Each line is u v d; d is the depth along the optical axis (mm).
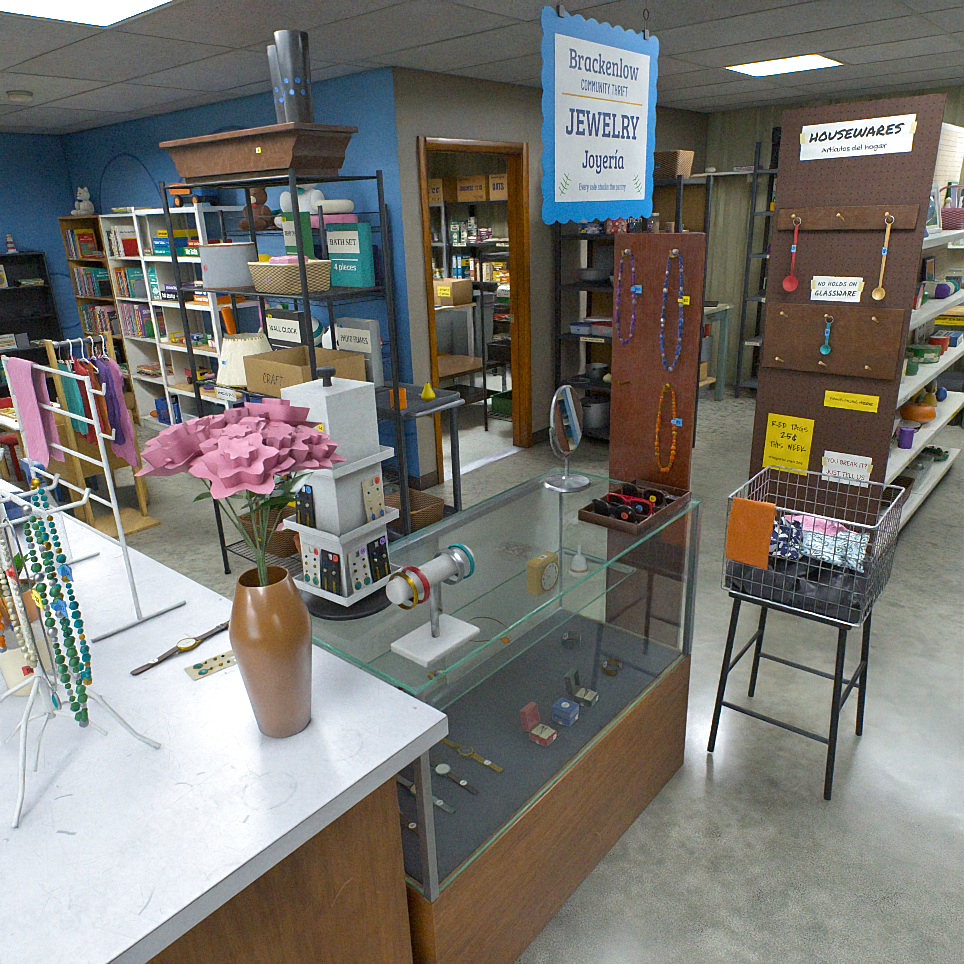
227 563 3839
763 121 6510
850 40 3827
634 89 1781
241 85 4510
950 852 2081
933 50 4181
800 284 3308
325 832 1248
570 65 1584
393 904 1432
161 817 1061
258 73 4148
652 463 2199
